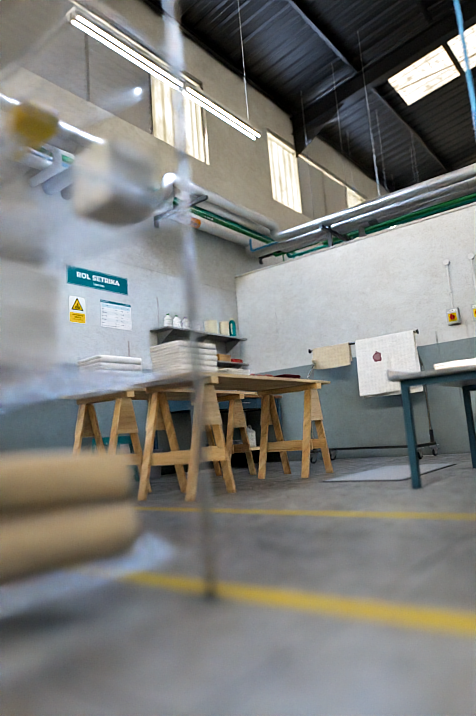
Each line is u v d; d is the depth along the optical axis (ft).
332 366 20.236
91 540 3.367
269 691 2.363
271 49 27.252
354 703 2.197
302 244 24.479
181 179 4.262
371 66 28.968
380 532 5.777
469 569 4.052
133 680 2.576
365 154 38.176
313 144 33.971
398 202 20.888
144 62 15.499
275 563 4.756
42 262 5.211
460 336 18.704
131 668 2.720
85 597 4.112
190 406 18.523
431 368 19.258
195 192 19.768
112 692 2.463
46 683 2.609
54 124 5.286
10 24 3.903
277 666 2.630
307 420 14.146
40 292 3.487
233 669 2.619
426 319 19.487
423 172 42.189
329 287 22.063
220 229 24.007
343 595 3.672
